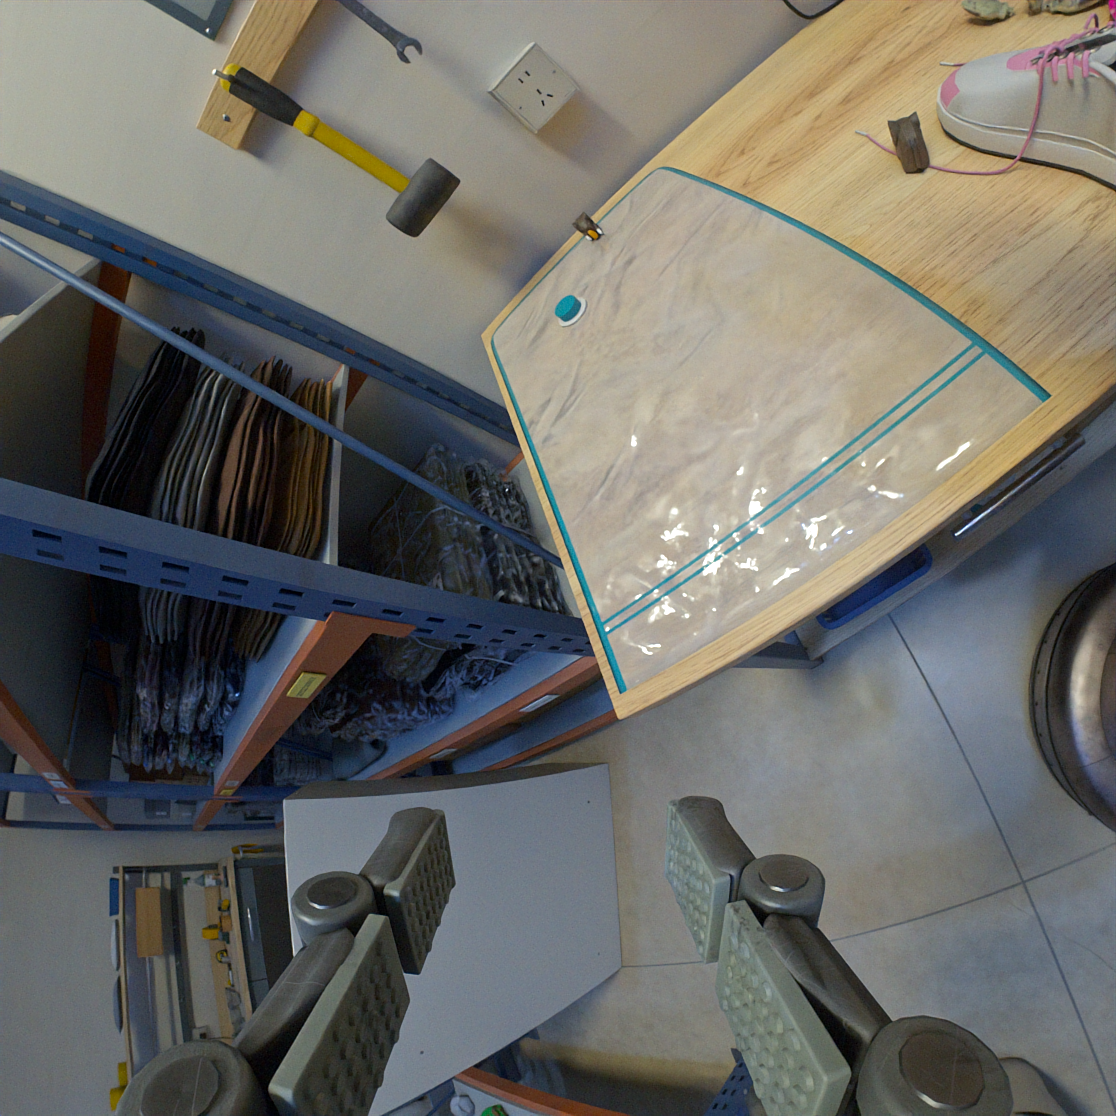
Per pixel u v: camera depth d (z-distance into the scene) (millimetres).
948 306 227
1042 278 178
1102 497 526
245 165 377
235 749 695
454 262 600
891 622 817
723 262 383
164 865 1625
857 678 843
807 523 287
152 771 893
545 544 838
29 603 436
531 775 1070
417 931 68
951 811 620
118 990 1031
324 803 650
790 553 291
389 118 397
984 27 188
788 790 878
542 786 1032
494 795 922
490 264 620
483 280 641
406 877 70
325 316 582
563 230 601
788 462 305
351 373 662
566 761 1350
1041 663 527
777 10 341
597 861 1076
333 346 628
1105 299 148
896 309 256
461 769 1511
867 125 280
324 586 347
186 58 252
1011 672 610
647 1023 876
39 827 999
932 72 230
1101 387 152
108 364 462
